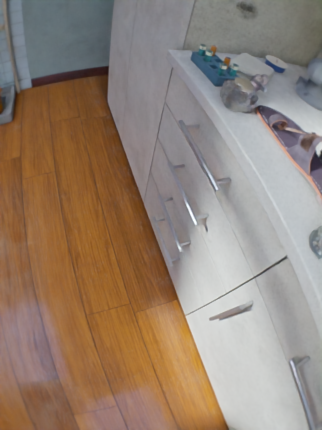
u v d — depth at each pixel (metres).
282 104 0.528
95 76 1.836
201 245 0.735
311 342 0.362
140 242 1.245
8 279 1.048
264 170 0.407
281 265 0.423
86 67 1.744
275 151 0.436
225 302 0.662
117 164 1.440
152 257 1.219
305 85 0.567
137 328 1.054
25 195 1.262
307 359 0.364
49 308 1.028
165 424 0.856
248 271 0.531
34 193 1.276
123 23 0.906
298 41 0.609
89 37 1.510
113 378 0.932
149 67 0.774
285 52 0.649
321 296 0.315
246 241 0.517
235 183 0.510
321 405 0.325
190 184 0.713
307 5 0.473
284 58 0.674
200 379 0.978
